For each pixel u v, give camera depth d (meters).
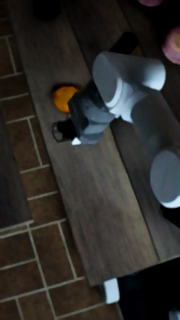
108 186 0.949
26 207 1.217
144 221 0.924
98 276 0.860
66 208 0.915
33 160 1.761
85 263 0.868
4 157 1.275
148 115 0.581
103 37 1.131
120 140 1.002
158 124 0.565
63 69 1.069
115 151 0.988
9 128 1.810
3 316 1.477
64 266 1.590
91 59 1.093
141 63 0.658
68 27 1.133
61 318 1.503
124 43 0.662
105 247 0.888
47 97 1.028
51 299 1.529
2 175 1.249
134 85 0.600
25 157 1.763
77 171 0.955
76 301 1.538
